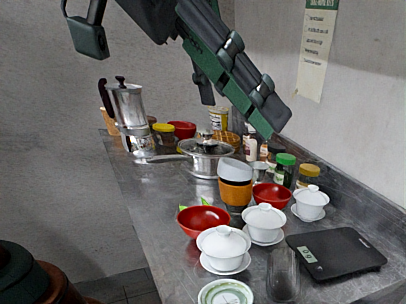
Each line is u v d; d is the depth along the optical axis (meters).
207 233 0.461
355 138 0.664
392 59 0.523
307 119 0.793
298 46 0.726
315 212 0.636
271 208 0.561
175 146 0.924
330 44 0.633
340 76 0.641
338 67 0.638
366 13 0.537
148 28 0.234
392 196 0.628
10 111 0.815
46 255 1.165
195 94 1.041
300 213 0.648
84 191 1.071
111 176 1.085
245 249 0.447
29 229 1.062
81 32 0.220
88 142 0.969
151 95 0.971
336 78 0.653
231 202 0.599
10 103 0.804
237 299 0.429
